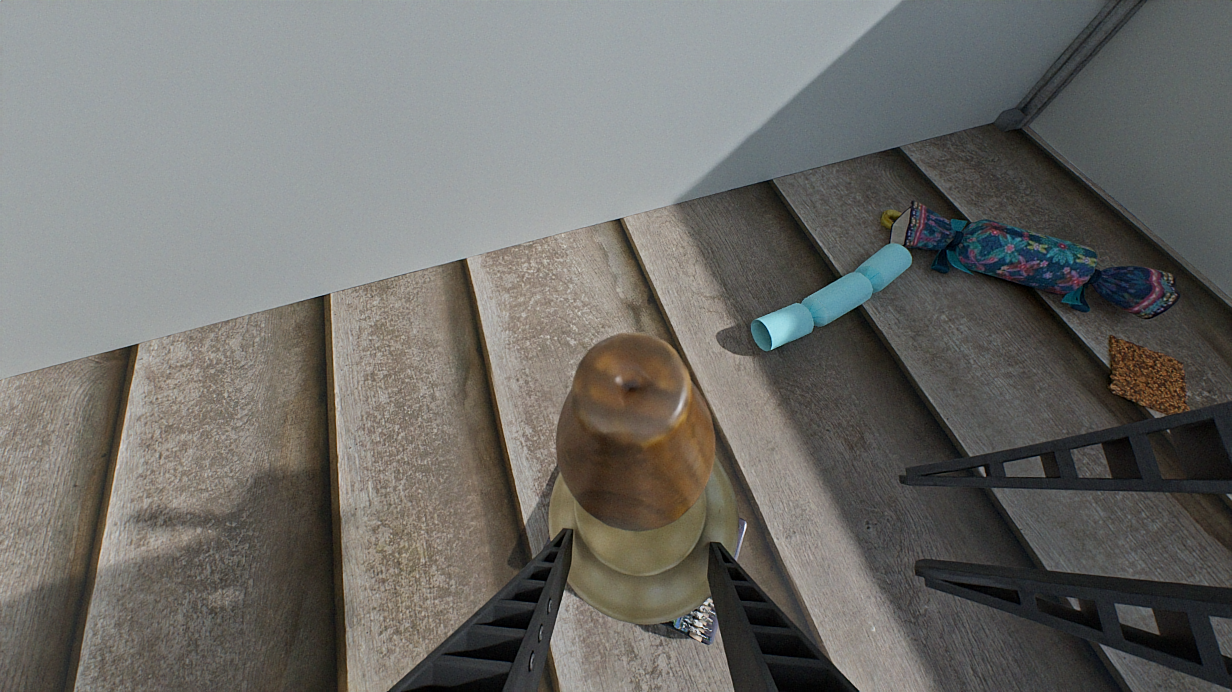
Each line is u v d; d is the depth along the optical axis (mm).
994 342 578
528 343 575
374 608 434
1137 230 671
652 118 538
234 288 549
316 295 605
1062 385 549
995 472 92
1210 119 583
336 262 567
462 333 582
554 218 631
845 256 645
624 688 405
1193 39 577
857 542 464
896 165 737
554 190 586
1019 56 661
